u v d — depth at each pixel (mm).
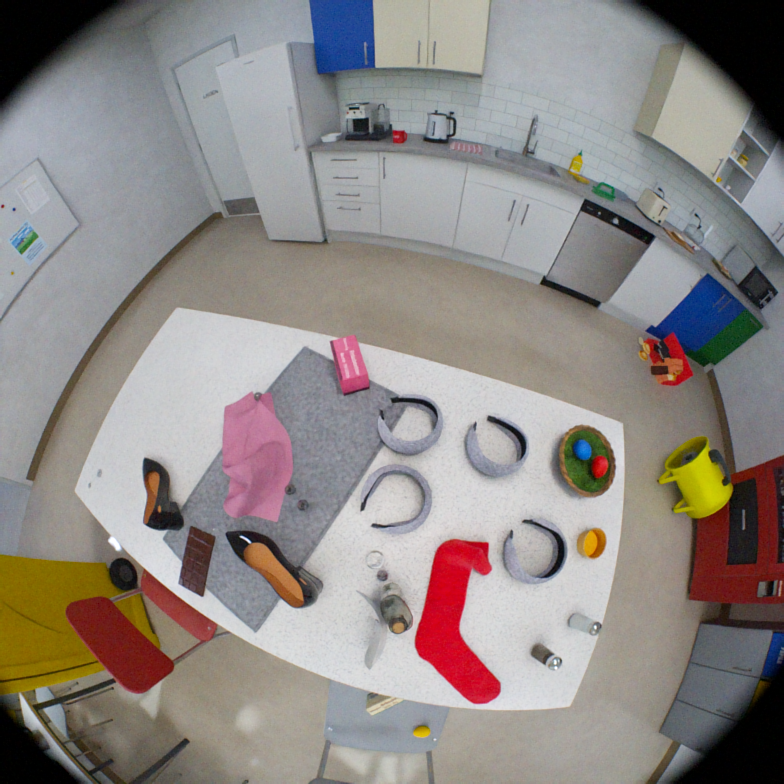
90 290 1523
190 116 1336
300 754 593
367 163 1385
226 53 773
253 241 2268
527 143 1177
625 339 1639
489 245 1694
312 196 1674
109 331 1886
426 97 1134
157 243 2057
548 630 386
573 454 543
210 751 511
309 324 1709
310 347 710
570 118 887
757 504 483
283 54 652
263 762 531
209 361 708
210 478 557
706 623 564
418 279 1877
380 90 1147
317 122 1253
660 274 1160
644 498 1116
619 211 984
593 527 477
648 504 1096
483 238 1662
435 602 433
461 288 1832
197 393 662
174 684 723
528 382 1481
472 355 1569
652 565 927
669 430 1286
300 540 500
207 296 1928
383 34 614
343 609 441
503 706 311
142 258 1961
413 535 505
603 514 487
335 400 635
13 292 763
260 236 2302
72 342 1497
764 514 411
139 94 795
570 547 465
